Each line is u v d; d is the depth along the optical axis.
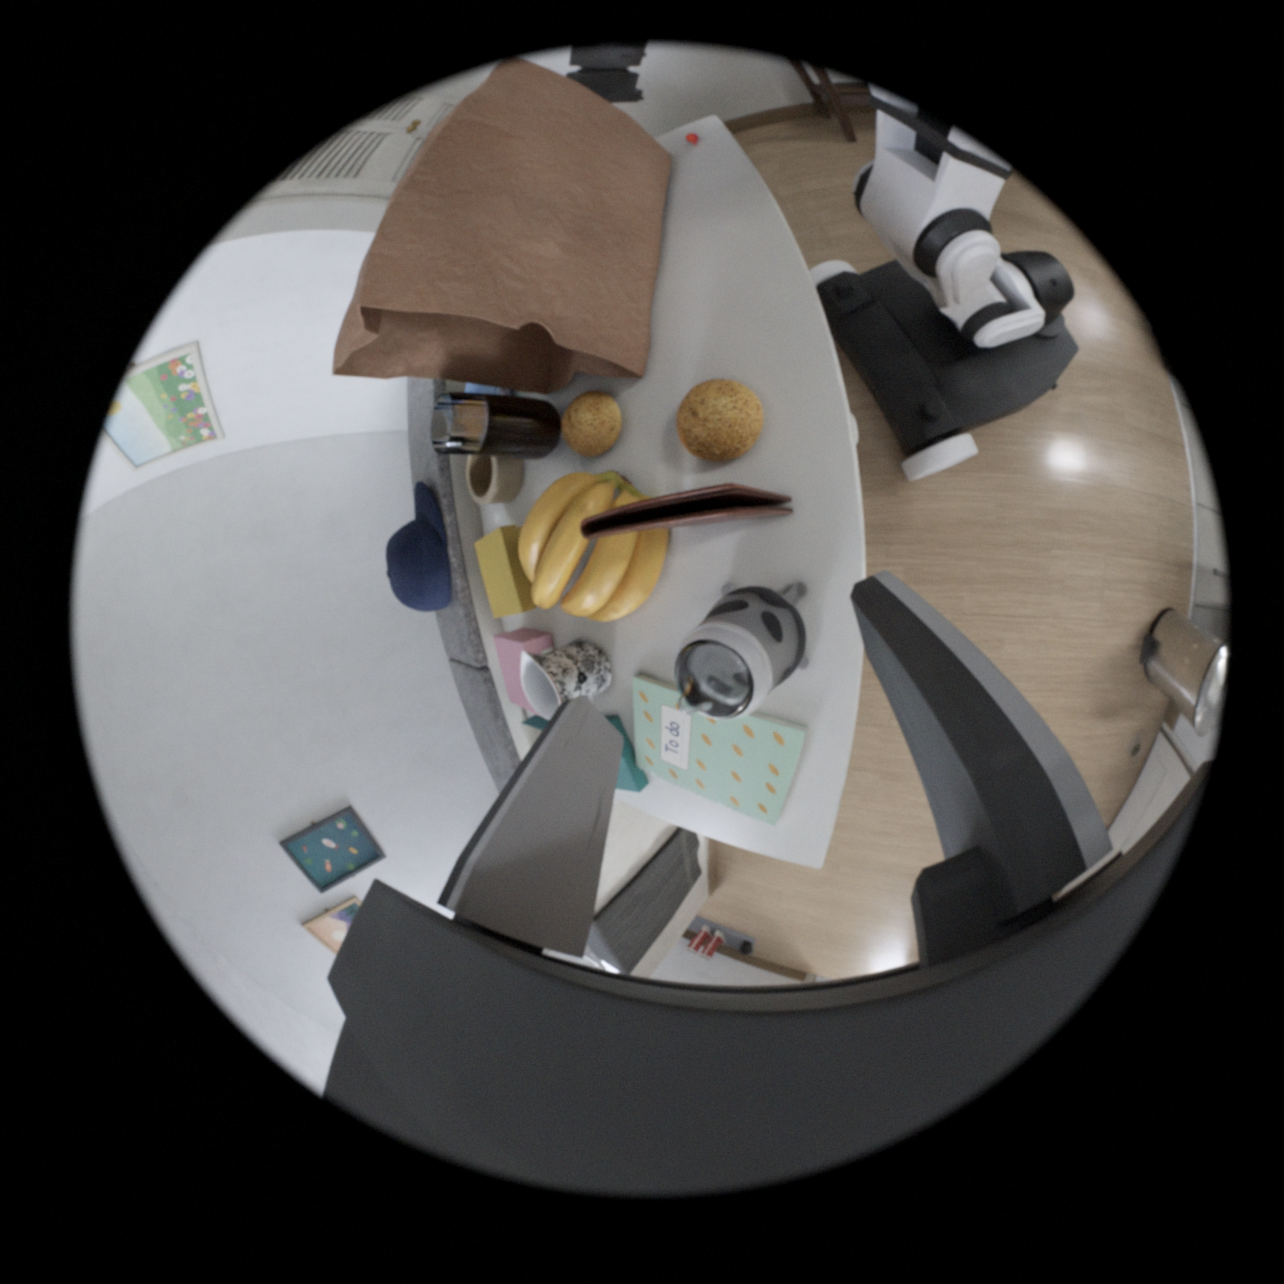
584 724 0.082
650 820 1.015
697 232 0.186
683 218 0.183
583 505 0.272
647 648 0.375
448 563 0.497
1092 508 0.333
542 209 0.117
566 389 0.335
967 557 0.634
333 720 0.994
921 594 0.739
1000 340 0.260
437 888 1.275
